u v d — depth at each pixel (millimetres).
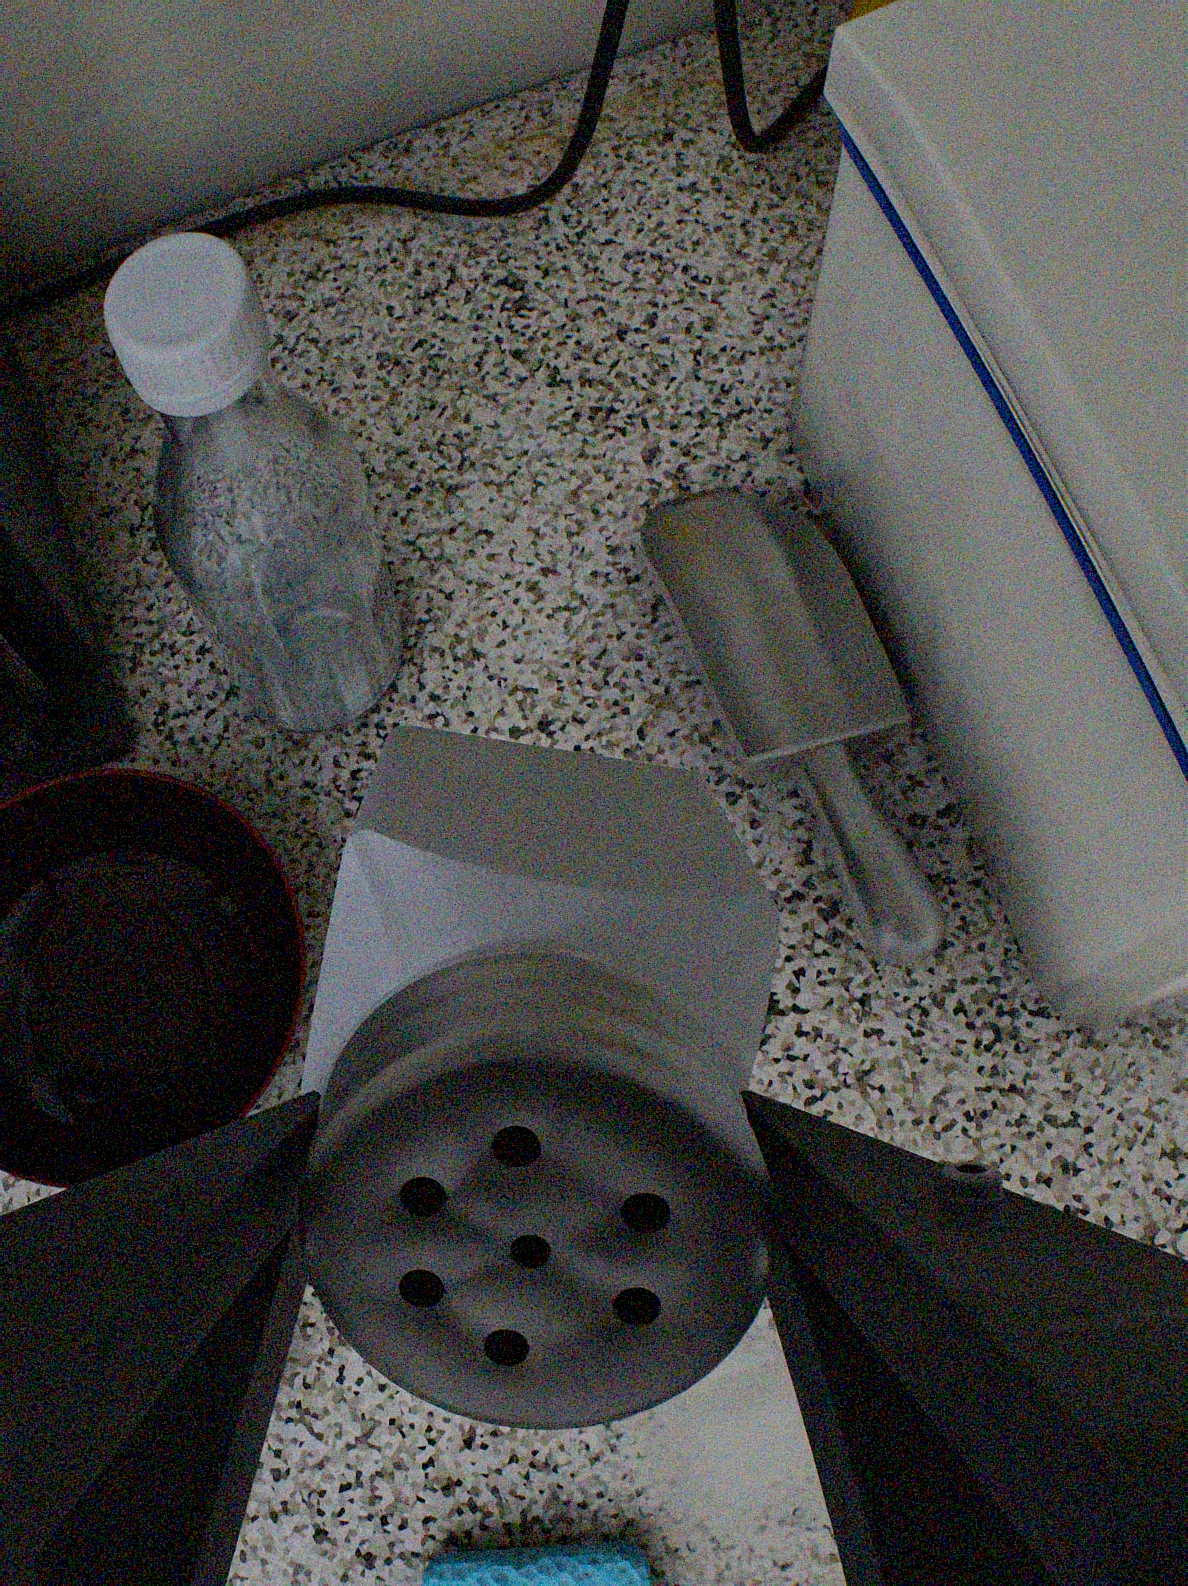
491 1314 116
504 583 452
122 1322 88
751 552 431
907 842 403
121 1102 424
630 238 471
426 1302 117
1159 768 276
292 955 400
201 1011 427
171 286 295
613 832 152
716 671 417
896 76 288
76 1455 82
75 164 484
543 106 492
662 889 135
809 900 406
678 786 176
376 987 133
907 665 400
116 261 512
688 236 466
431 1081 108
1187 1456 63
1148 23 277
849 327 355
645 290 465
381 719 451
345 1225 115
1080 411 262
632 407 456
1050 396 267
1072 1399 68
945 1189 100
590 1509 382
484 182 490
